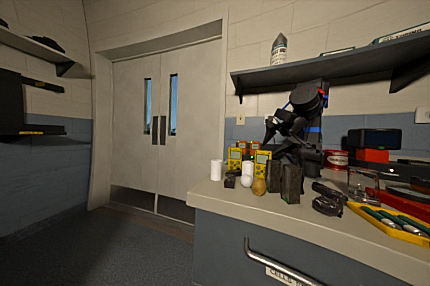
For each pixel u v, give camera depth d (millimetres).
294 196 294
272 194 341
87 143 1539
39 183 1288
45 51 1174
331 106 754
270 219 263
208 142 1199
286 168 304
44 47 1123
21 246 1188
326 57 572
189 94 1275
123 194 1599
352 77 728
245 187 378
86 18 1550
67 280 905
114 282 858
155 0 1217
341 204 282
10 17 1201
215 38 1156
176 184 1327
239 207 286
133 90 1552
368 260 219
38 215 1311
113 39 1423
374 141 574
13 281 959
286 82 799
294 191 293
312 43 790
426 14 669
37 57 1269
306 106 307
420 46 543
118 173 1638
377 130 572
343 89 738
